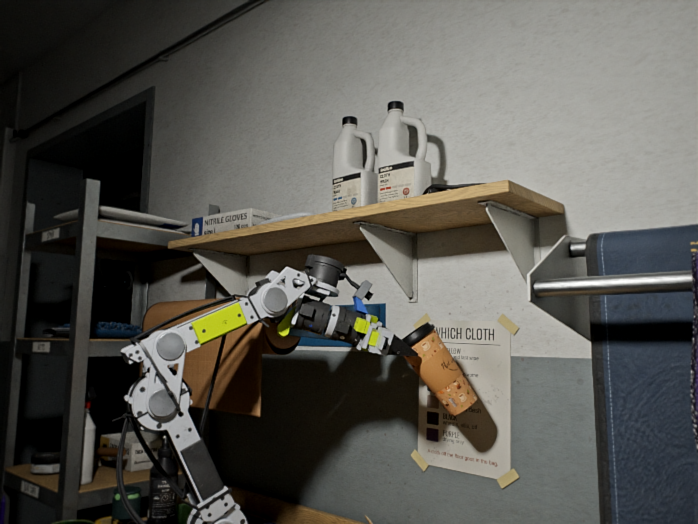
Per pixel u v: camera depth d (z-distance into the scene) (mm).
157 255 1980
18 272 1727
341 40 1537
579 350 1048
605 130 1059
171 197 2007
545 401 1078
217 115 1877
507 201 996
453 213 1095
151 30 2229
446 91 1299
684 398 777
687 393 775
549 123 1131
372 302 1374
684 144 971
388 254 1241
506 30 1215
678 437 777
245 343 1156
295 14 1673
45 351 1547
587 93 1088
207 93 1929
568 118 1107
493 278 1174
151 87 2163
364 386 1363
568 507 1031
